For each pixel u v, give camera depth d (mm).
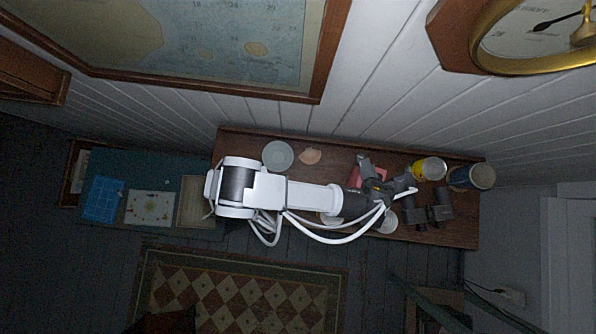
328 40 282
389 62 342
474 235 744
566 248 1002
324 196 362
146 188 1179
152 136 1182
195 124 839
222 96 551
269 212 754
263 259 1577
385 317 1530
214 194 371
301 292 1550
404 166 773
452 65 296
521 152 680
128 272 1569
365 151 780
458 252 1576
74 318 1531
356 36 298
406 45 303
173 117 784
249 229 1605
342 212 363
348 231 746
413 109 489
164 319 1457
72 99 731
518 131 532
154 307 1538
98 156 1201
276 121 683
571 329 952
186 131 968
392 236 743
